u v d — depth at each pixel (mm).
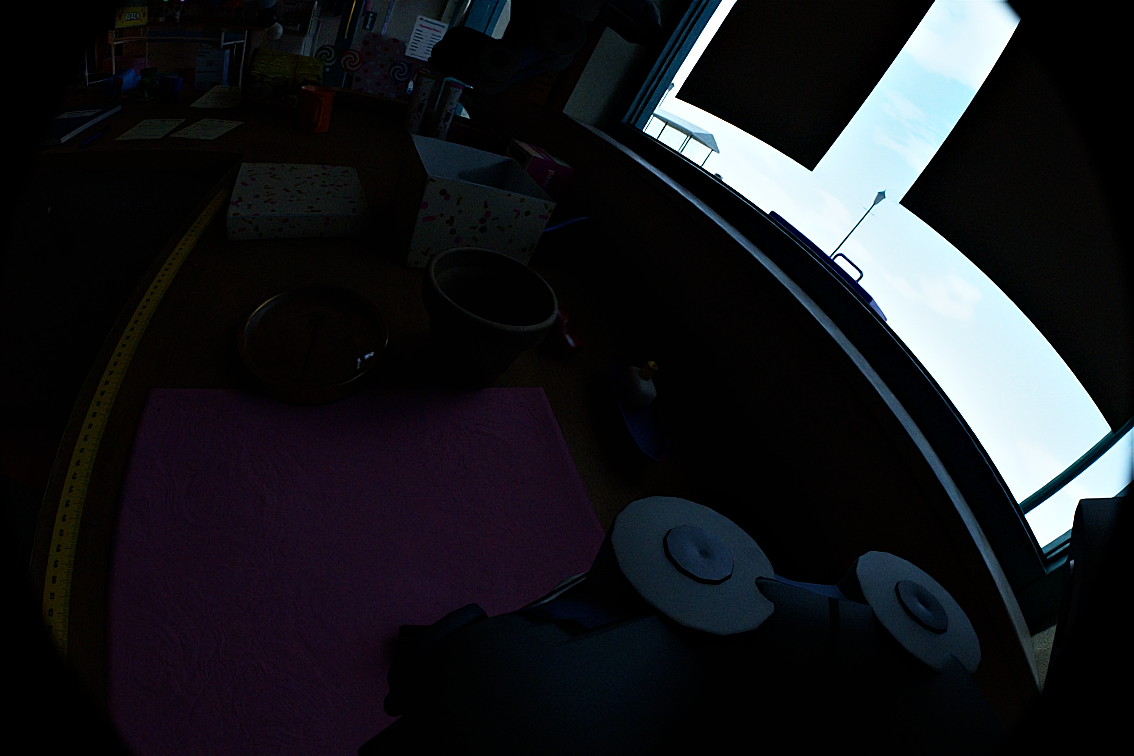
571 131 736
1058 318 176
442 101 701
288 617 140
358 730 118
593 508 291
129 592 92
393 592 181
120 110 312
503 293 326
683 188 587
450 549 217
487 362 275
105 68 834
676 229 502
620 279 556
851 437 302
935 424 301
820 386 334
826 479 322
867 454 286
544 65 185
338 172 422
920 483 230
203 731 74
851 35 327
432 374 310
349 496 207
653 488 338
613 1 123
